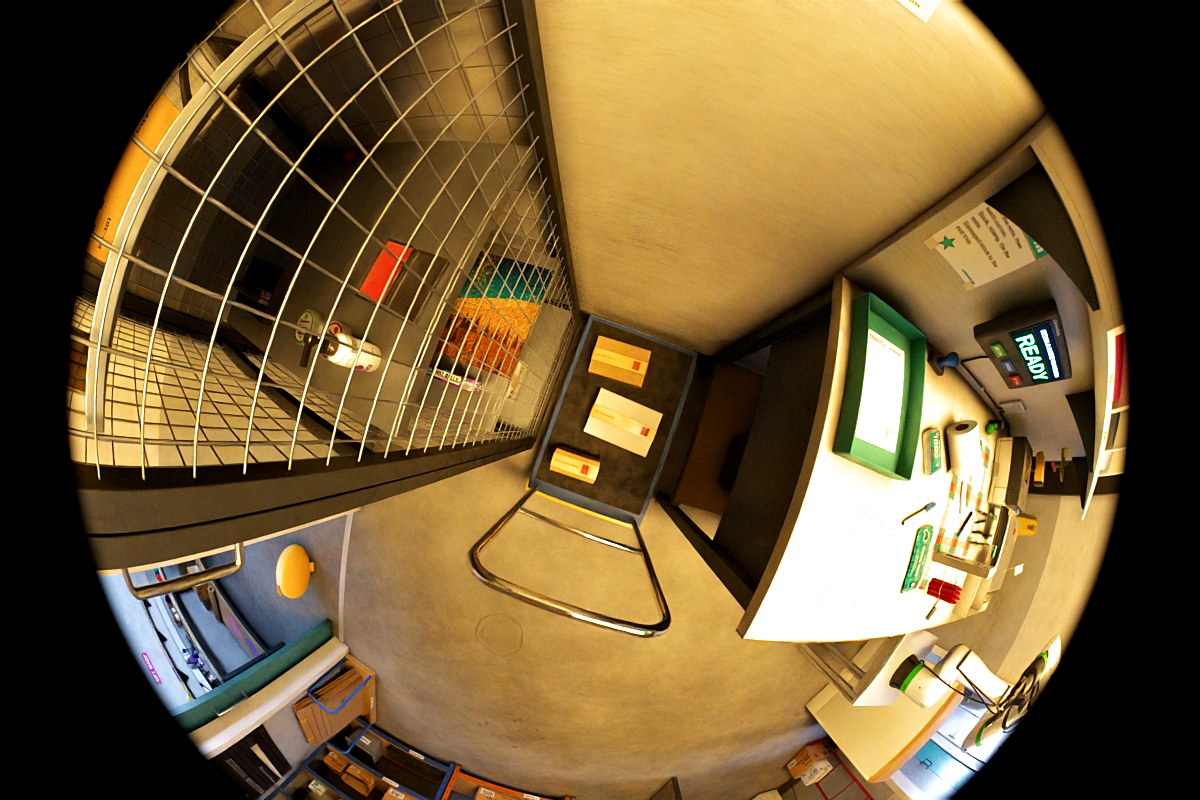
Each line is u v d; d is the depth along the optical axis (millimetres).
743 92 233
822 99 187
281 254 401
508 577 1225
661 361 1159
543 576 1227
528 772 1037
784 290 599
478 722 1102
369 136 436
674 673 1162
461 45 230
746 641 1178
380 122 393
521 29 188
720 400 1084
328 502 221
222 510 96
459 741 1067
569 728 1110
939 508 384
